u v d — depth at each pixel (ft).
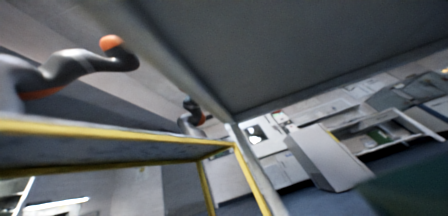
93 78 5.856
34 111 8.418
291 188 7.616
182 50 1.024
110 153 1.986
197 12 0.837
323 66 1.783
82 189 10.497
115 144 1.795
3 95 1.359
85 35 5.872
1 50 3.847
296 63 1.562
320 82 2.165
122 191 11.971
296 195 5.732
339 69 1.976
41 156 1.540
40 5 4.773
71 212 9.167
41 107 8.316
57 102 8.335
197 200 10.037
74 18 5.310
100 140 1.606
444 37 2.056
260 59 1.341
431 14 1.500
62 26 5.411
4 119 0.980
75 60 1.941
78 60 1.963
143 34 0.710
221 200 9.634
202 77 1.326
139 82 8.802
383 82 11.358
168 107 10.476
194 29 0.919
